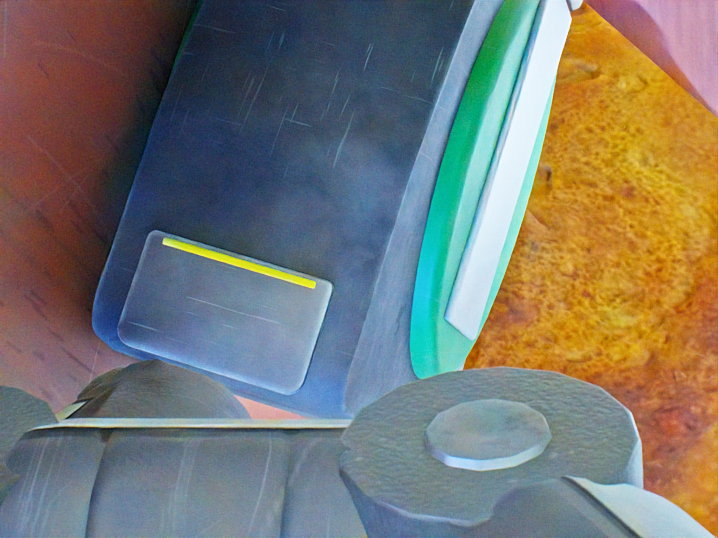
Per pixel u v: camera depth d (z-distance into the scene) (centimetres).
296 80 23.5
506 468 11.7
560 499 11.2
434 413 12.3
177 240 23.1
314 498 11.8
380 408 12.4
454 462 11.8
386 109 23.3
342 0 23.9
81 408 17.5
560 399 12.4
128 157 24.4
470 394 12.5
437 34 23.6
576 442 11.9
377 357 23.4
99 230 24.1
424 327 24.7
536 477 11.6
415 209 23.3
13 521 12.0
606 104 48.8
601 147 48.3
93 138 23.1
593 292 46.8
